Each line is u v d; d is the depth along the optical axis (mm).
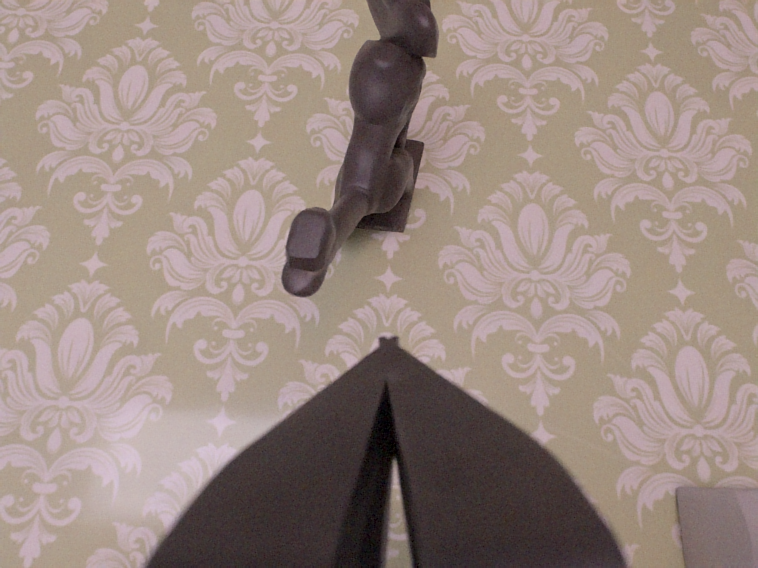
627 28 418
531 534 57
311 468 73
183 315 342
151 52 401
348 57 404
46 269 349
